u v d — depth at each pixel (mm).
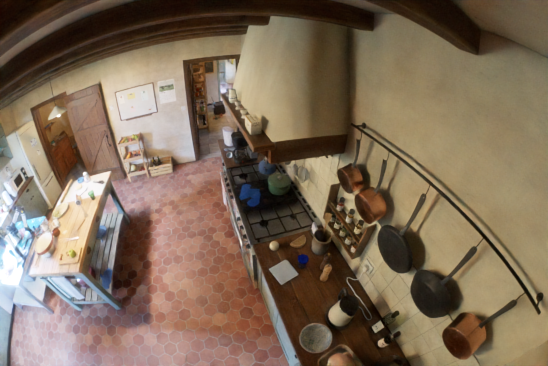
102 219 2620
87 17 422
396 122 886
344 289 1140
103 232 2426
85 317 1617
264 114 1233
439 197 721
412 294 807
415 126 782
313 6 687
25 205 2109
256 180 2356
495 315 355
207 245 2709
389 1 267
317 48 985
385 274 1101
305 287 1365
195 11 587
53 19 148
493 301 418
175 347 1622
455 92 539
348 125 1254
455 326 492
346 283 1373
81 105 2708
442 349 616
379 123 999
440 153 684
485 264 490
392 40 736
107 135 3198
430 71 616
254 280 2066
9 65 311
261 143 1120
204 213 3170
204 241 2757
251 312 2021
